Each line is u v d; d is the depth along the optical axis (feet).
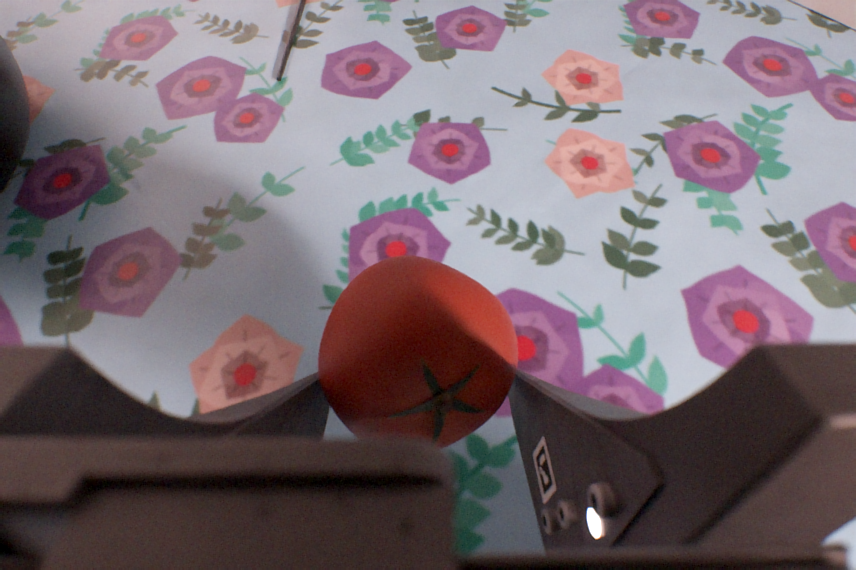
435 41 1.074
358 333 0.390
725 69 1.009
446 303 0.395
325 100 0.987
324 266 0.792
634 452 0.235
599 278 0.770
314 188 0.873
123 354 0.724
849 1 1.039
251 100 0.993
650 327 0.727
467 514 0.608
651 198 0.846
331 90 1.002
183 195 0.873
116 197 0.875
